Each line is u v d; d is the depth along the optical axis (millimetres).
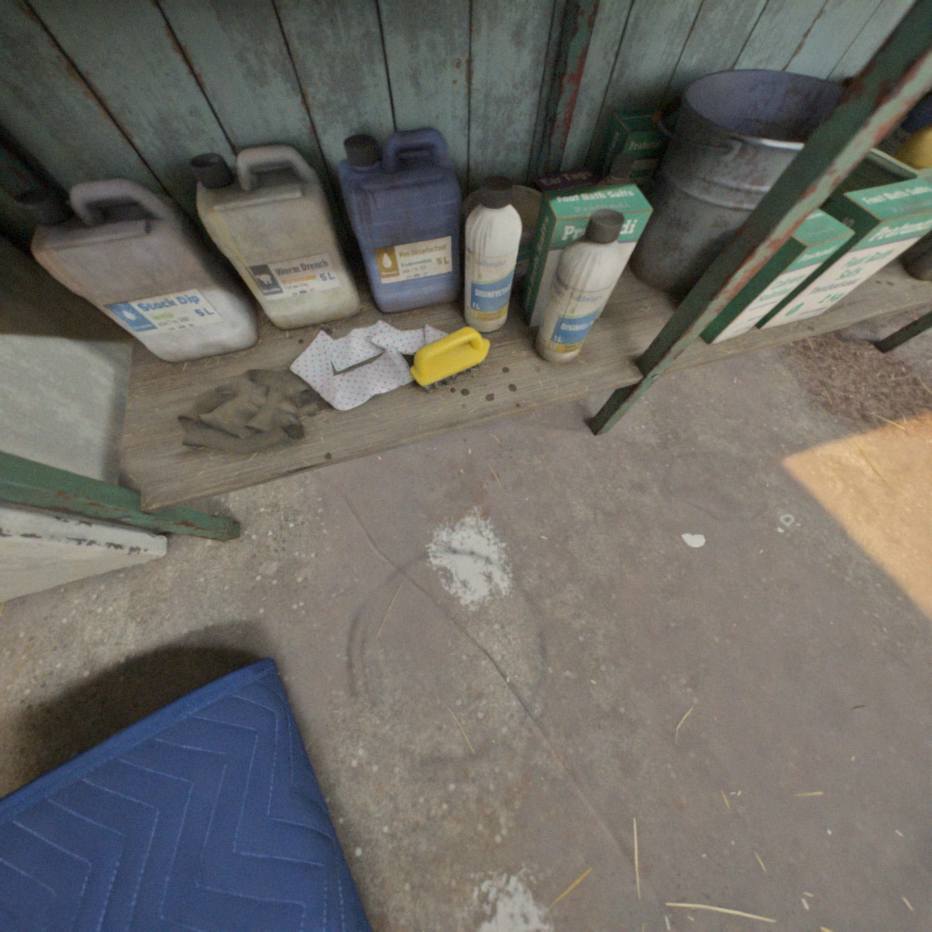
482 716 572
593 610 641
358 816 519
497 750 552
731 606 642
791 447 787
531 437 806
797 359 899
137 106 475
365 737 561
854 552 683
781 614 635
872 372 878
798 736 556
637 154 608
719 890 482
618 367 593
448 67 531
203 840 376
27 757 554
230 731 438
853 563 674
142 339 542
